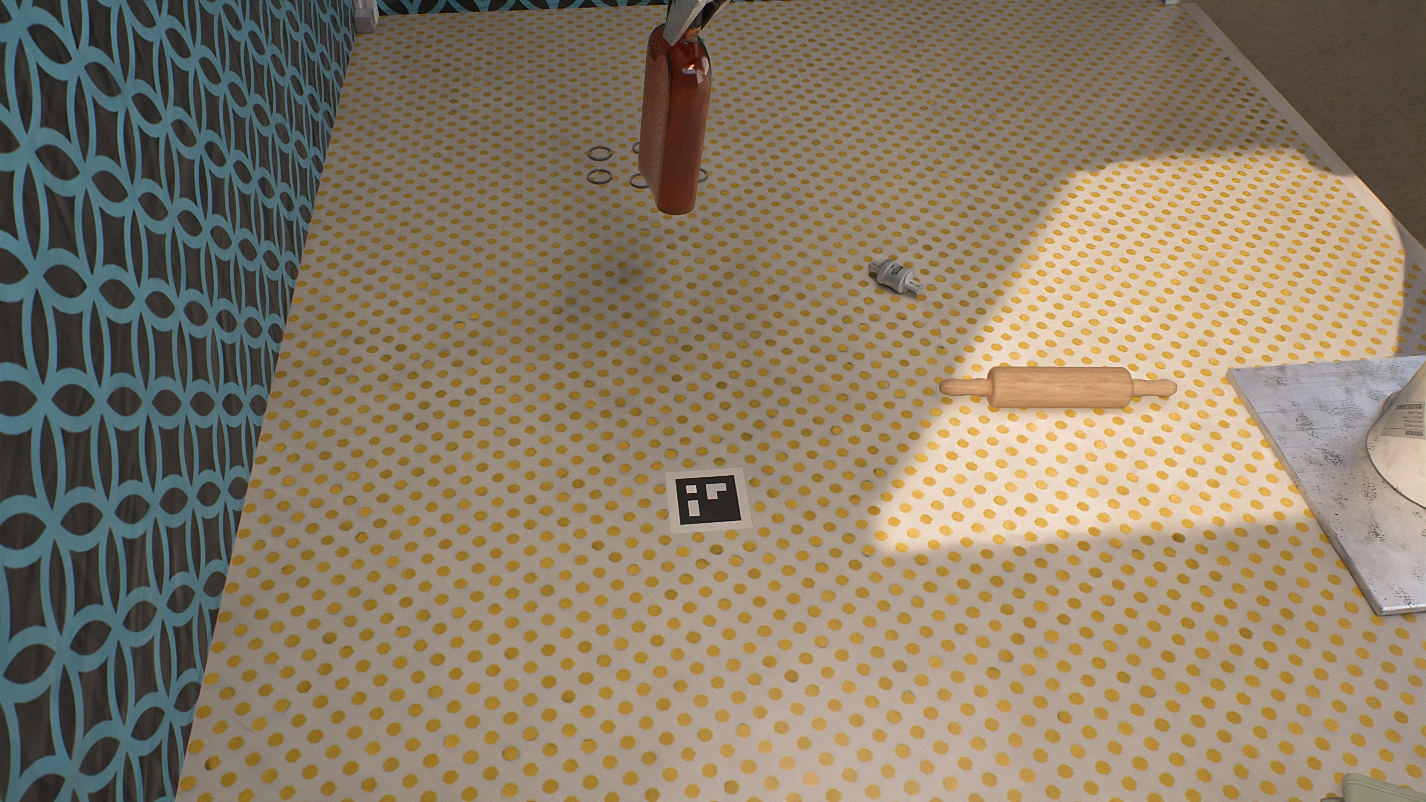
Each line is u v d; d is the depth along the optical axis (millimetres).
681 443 1089
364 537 1001
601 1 1746
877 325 1219
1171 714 888
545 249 1306
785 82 1593
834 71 1618
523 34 1684
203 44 1000
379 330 1200
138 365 814
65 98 727
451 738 864
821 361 1176
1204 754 863
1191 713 889
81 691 694
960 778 847
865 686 902
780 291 1258
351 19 1655
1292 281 1286
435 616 943
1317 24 2093
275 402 1121
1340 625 950
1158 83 1610
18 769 615
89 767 697
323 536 1001
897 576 980
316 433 1091
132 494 789
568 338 1196
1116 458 1084
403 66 1610
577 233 1330
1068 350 1195
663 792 835
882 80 1602
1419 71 2191
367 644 922
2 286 634
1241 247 1331
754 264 1292
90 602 714
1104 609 958
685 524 1017
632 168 1430
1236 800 837
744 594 964
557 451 1079
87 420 728
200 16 997
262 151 1160
